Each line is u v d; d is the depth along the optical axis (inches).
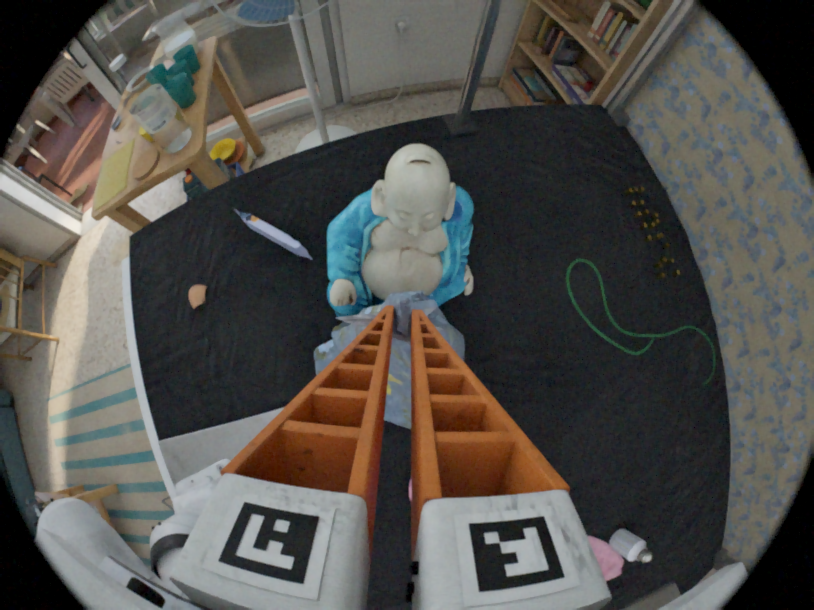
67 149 57.12
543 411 20.09
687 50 11.72
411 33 41.70
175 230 21.43
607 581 17.53
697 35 9.52
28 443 40.77
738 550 14.02
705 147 16.24
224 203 21.85
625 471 19.39
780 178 9.33
